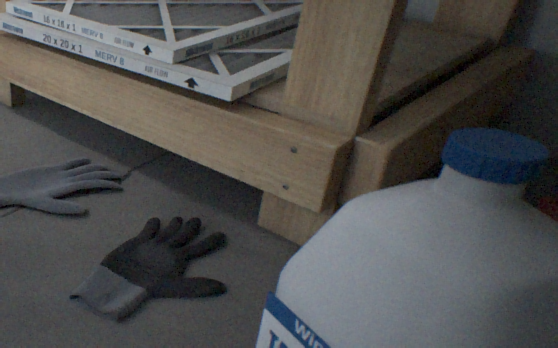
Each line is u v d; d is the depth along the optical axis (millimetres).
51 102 1164
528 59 844
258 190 842
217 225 765
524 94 903
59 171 884
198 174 888
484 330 316
